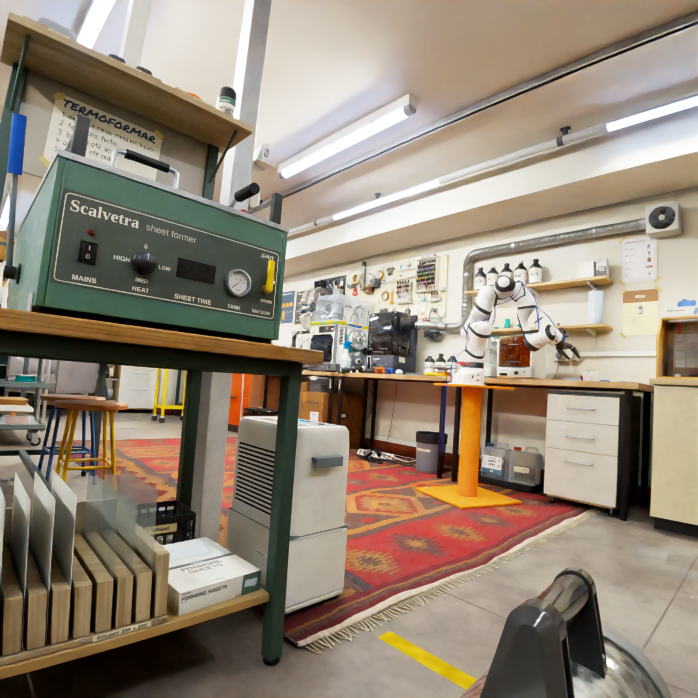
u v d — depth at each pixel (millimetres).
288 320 5604
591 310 2851
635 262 2806
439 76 2262
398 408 4148
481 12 1828
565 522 2143
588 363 2965
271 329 912
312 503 1171
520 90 2258
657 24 1774
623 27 1817
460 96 2411
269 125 2829
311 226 4398
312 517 1170
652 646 1046
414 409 4010
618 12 1743
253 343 859
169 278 764
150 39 2095
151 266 722
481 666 957
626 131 2476
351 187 3678
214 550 1033
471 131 2742
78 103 1163
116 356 717
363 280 4577
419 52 2101
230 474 2753
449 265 3898
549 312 3202
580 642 457
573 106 2400
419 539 1787
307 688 852
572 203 2989
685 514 1972
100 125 1204
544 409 3153
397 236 3945
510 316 3425
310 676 890
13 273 856
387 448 4172
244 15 1645
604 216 2980
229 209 845
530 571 1522
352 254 4587
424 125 2719
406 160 3169
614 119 2388
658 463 2080
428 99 2461
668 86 2145
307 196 3916
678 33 1804
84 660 864
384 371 3612
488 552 1667
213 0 1849
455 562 1561
